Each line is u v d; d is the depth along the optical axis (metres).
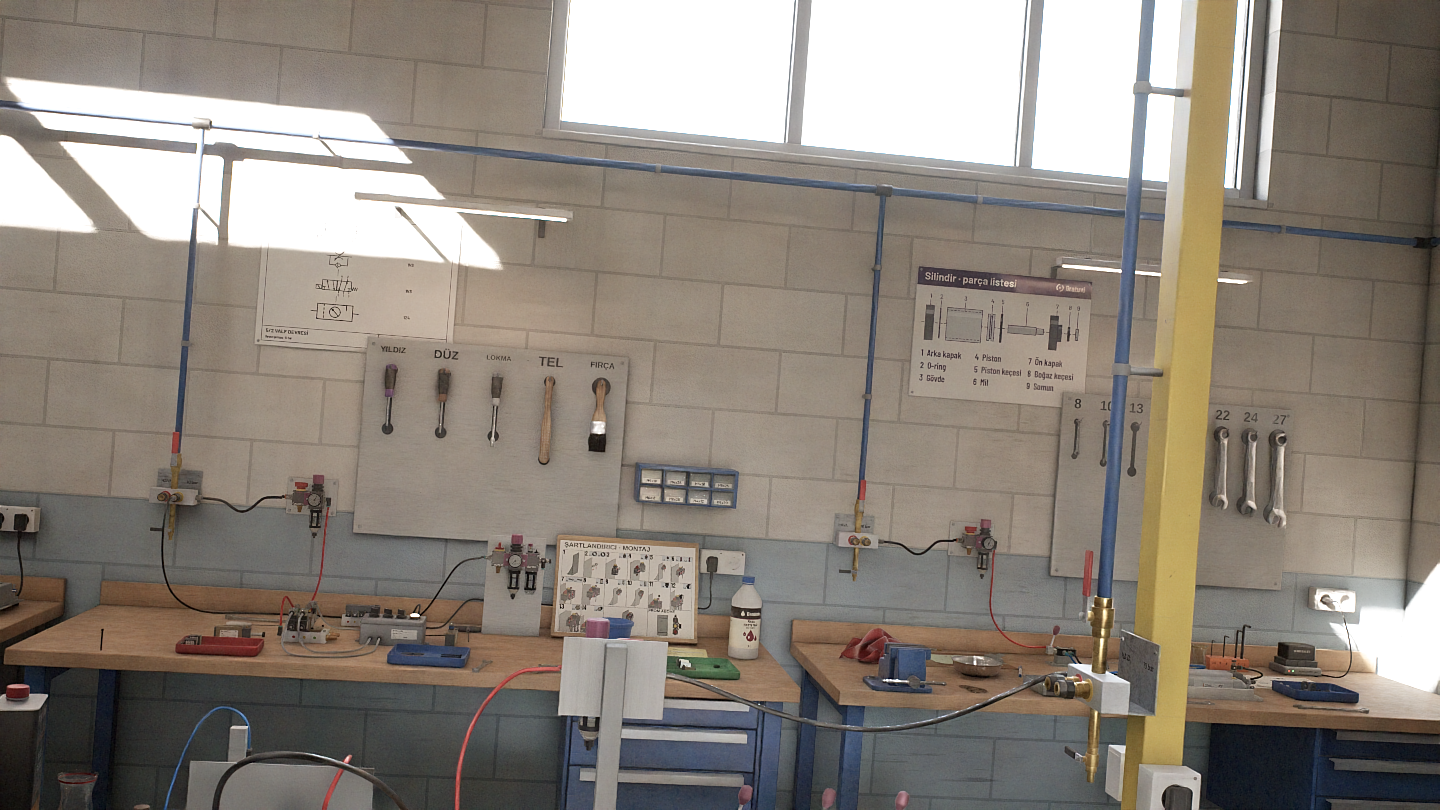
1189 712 3.808
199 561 4.189
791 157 4.414
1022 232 4.513
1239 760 4.314
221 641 3.641
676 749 3.677
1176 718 1.925
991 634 4.487
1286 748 4.054
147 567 4.170
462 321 4.285
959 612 4.494
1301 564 4.645
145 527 4.168
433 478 4.259
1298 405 4.640
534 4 4.307
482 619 4.126
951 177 4.483
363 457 4.232
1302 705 3.928
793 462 4.421
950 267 4.483
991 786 4.511
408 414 4.248
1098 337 4.549
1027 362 4.514
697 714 3.683
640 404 4.357
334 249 4.230
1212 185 1.927
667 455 4.369
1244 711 3.828
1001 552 4.511
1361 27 4.660
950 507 4.488
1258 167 4.697
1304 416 4.643
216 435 4.193
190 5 4.176
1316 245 4.644
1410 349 4.690
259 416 4.209
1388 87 4.674
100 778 4.064
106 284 4.150
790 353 4.417
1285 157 4.628
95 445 4.149
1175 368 1.921
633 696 1.958
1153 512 1.943
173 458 4.094
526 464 4.295
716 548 4.391
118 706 4.162
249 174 4.201
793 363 4.419
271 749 4.219
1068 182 4.532
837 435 4.439
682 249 4.371
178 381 4.178
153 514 4.171
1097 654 1.933
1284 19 4.625
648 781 3.634
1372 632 4.679
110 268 4.151
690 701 3.647
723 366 4.390
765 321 4.407
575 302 4.329
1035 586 4.526
